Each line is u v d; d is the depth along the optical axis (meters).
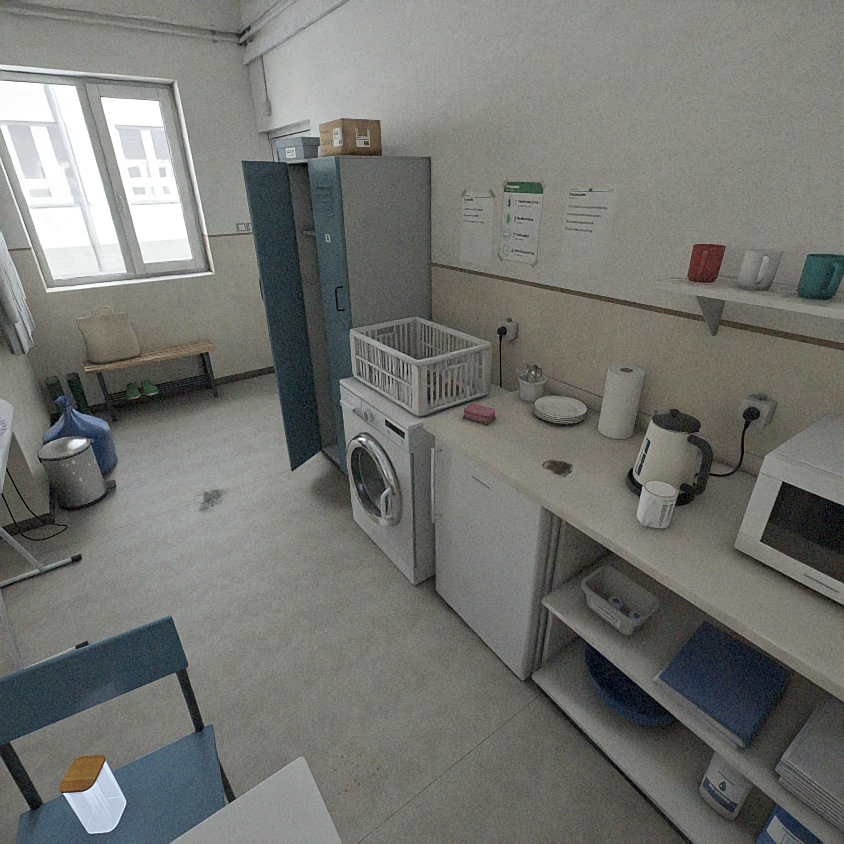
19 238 3.329
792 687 1.254
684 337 1.497
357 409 2.181
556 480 1.413
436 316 2.554
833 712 1.117
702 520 1.238
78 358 3.774
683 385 1.540
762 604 0.992
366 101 2.562
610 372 1.572
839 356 1.192
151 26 3.335
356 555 2.404
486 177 2.000
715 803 1.312
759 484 1.040
